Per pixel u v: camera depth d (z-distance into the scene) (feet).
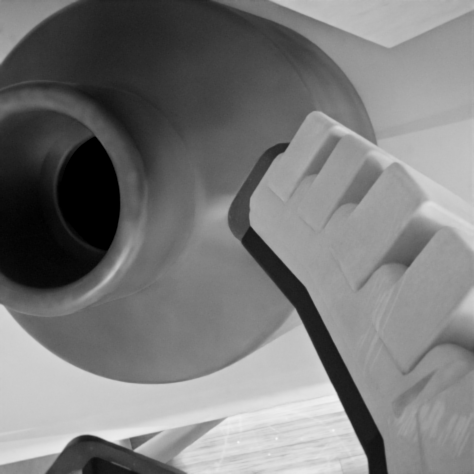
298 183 0.409
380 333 0.320
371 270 0.340
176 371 0.636
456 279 0.300
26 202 0.611
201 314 0.608
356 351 0.329
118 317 0.613
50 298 0.534
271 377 0.782
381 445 0.307
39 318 0.650
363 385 0.322
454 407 0.277
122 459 0.484
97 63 0.603
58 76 0.612
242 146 0.587
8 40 0.828
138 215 0.515
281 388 0.780
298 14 0.751
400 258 0.339
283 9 0.754
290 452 3.922
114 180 0.809
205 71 0.594
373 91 0.738
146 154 0.525
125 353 0.634
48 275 0.575
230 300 0.605
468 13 0.712
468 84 0.717
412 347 0.303
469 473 0.262
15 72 0.642
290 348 0.775
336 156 0.389
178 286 0.596
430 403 0.286
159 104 0.583
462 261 0.301
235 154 0.586
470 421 0.270
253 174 0.442
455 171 0.725
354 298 0.343
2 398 0.859
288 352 0.776
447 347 0.298
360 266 0.344
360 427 0.319
